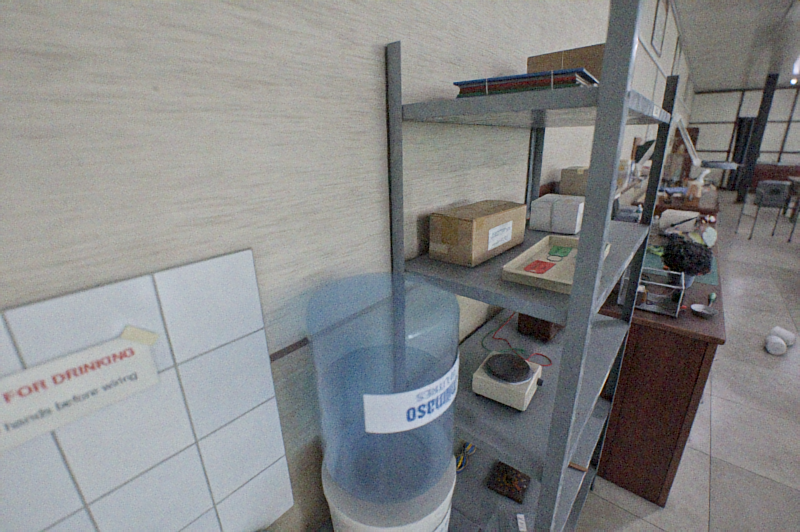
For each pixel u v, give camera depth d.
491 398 0.956
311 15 0.596
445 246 0.886
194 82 0.483
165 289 0.499
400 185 0.800
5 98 0.351
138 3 0.418
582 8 1.609
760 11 3.941
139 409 0.501
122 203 0.447
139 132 0.446
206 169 0.517
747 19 4.223
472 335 1.306
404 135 0.836
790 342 2.667
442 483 0.678
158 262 0.492
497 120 0.854
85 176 0.413
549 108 0.564
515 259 0.824
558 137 1.676
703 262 1.592
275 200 0.613
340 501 0.647
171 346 0.521
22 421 0.402
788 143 9.840
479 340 1.272
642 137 3.805
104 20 0.398
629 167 2.513
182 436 0.557
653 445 1.494
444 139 0.963
